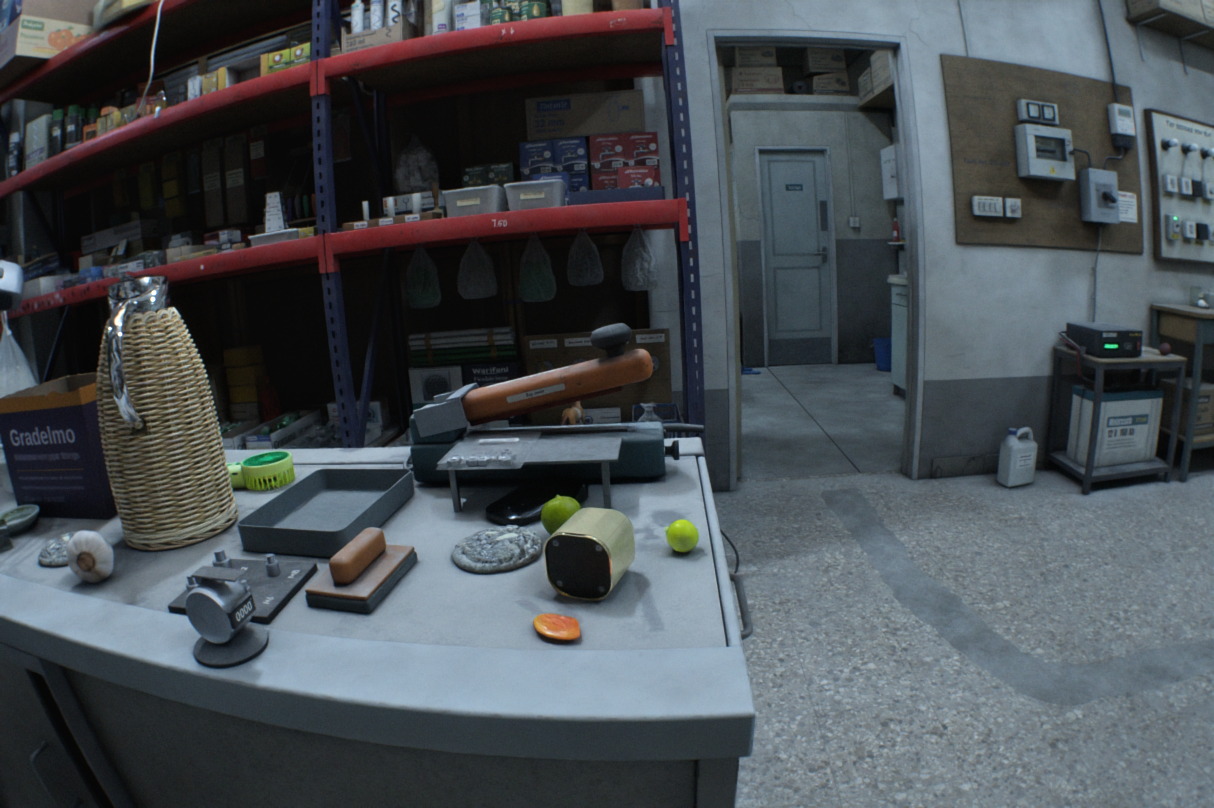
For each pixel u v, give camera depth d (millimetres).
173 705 461
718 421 2835
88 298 2172
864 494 2708
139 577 563
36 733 504
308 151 2708
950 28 2314
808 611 1854
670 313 2749
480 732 382
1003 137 2391
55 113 2018
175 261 2108
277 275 2911
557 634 466
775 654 1660
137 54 2277
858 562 2116
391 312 2658
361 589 523
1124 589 1583
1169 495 2144
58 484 711
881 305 5554
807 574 2082
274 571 565
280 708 399
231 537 675
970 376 2671
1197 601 1378
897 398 4332
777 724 1374
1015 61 2304
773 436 3683
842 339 5662
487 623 498
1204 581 1462
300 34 2197
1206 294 2295
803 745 1287
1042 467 2716
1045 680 1299
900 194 4895
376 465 928
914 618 1721
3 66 1779
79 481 711
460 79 2353
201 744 469
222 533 687
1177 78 2148
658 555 601
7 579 511
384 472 809
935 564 2015
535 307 2858
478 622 500
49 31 1889
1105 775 922
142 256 2180
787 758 1254
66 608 471
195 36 2311
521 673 420
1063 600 1626
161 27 2090
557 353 2564
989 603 1714
